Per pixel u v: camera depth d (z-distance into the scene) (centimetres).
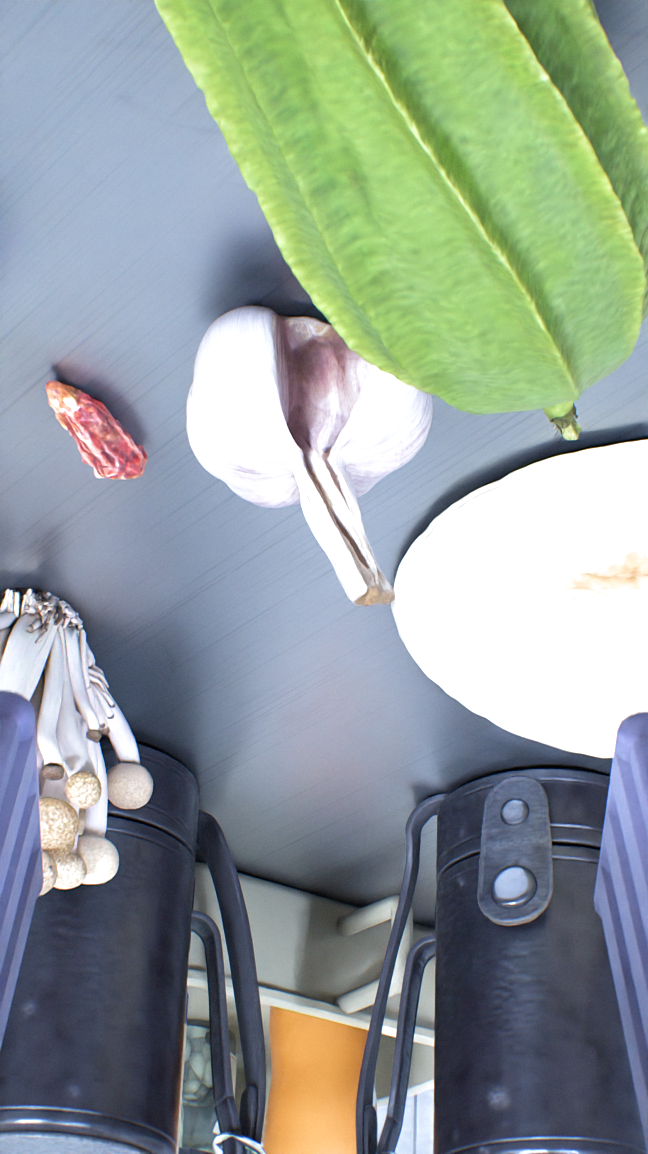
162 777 65.1
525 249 34.5
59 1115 58.4
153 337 47.1
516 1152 59.5
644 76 39.2
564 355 36.4
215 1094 64.3
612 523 51.7
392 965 68.1
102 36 38.7
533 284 34.9
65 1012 60.0
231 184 42.4
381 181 33.1
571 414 40.9
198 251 44.3
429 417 45.9
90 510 53.7
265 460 44.4
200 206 43.0
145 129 41.0
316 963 74.6
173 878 64.1
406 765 66.5
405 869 68.5
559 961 62.3
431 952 68.0
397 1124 65.2
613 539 52.3
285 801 69.3
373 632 58.9
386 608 57.7
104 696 59.4
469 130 32.7
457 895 65.2
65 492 52.9
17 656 54.1
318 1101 76.4
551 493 50.8
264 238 43.9
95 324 46.7
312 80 31.8
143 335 47.0
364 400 43.8
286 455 44.1
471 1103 61.1
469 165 33.0
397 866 74.0
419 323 35.9
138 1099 59.8
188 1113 90.9
